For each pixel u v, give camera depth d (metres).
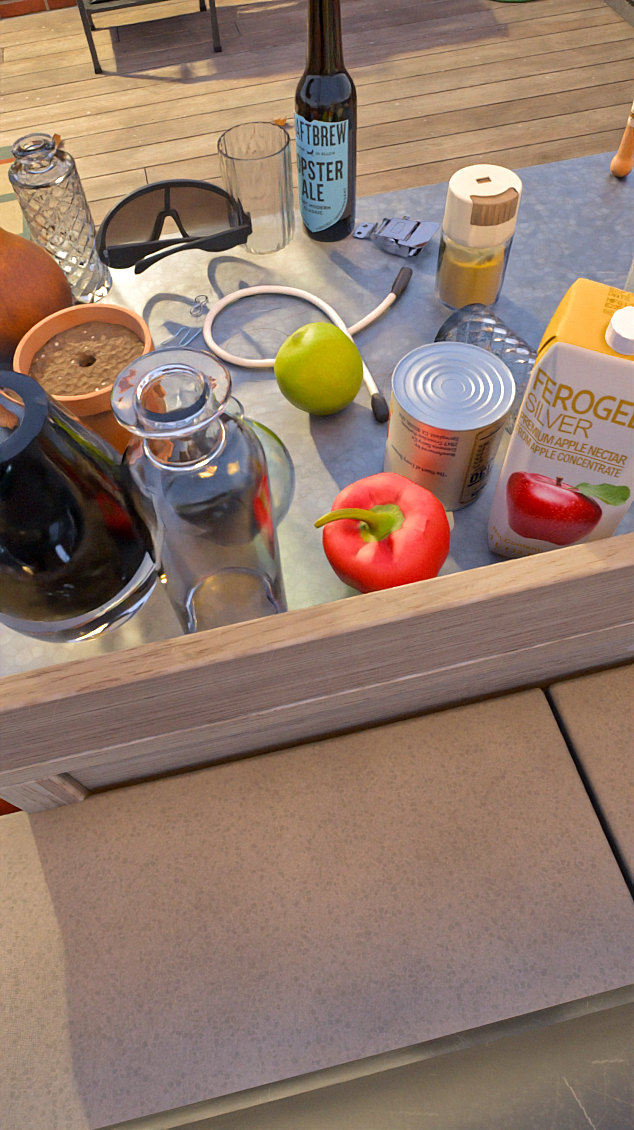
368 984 0.449
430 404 0.456
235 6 3.055
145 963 0.463
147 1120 0.280
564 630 0.446
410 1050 0.287
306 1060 0.430
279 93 2.619
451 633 0.408
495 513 0.463
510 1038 0.153
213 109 2.587
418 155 2.339
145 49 2.887
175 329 0.641
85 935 0.474
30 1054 0.440
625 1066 0.137
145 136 2.515
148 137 2.510
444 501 0.506
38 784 0.469
